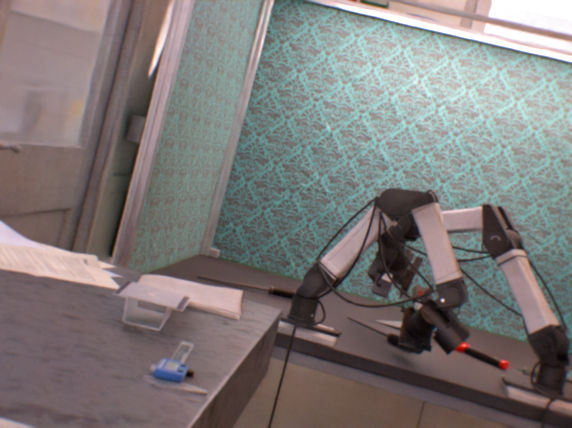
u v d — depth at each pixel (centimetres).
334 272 242.6
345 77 339.4
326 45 339.9
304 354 238.5
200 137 299.2
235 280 304.4
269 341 173.1
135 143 328.4
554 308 333.4
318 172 341.4
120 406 102.0
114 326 136.8
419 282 338.4
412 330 242.7
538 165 332.7
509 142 333.6
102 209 302.7
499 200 334.5
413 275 275.1
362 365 235.9
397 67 337.3
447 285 234.4
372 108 338.6
